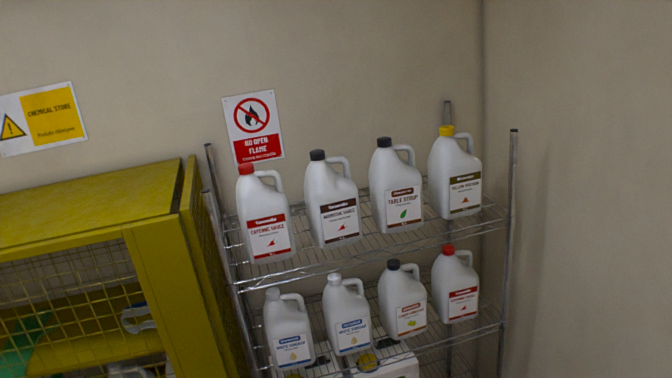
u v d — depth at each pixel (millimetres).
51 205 1257
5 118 1335
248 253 1301
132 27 1353
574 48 1225
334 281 1459
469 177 1388
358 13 1524
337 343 1498
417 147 1772
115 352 1280
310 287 1879
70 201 1269
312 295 1873
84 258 1578
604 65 1130
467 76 1717
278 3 1445
